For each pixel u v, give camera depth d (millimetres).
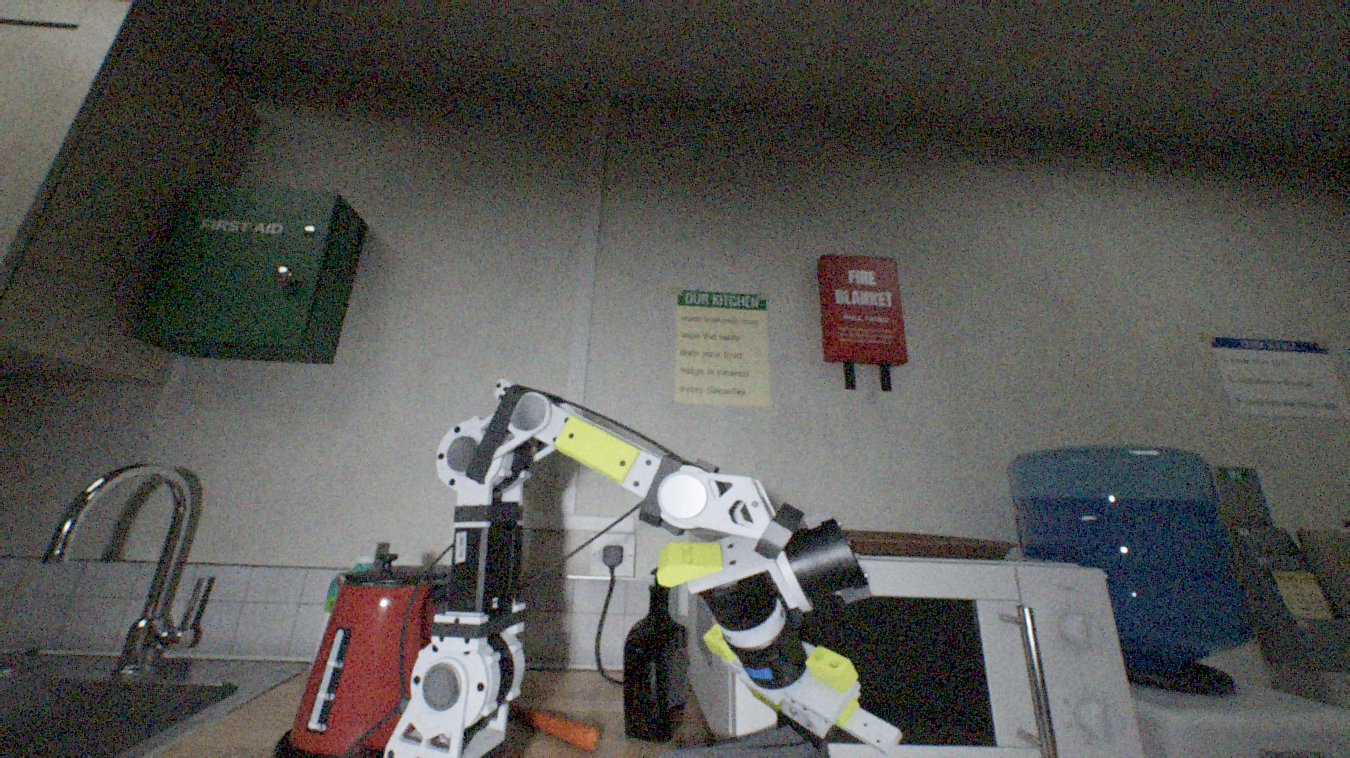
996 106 1282
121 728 741
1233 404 1152
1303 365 1193
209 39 1183
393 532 968
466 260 1155
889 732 364
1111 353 1176
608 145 1277
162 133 986
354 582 598
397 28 1135
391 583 600
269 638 895
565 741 636
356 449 1012
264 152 1213
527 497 1002
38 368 913
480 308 1121
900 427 1091
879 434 1083
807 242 1222
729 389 1094
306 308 961
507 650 482
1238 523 1063
